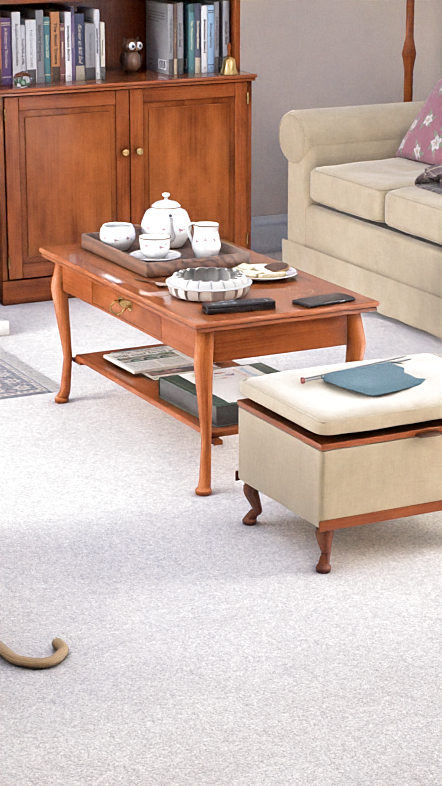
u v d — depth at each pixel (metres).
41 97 6.820
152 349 5.742
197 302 5.075
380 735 3.726
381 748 3.674
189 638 4.161
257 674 3.988
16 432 5.537
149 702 3.863
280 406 4.554
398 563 4.577
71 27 6.924
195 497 5.015
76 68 6.969
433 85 7.957
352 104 7.810
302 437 4.487
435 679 3.966
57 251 5.659
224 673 3.993
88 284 5.531
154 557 4.612
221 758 3.635
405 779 3.557
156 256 5.453
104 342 6.474
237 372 5.374
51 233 6.961
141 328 5.256
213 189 7.207
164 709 3.833
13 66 6.860
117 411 5.732
